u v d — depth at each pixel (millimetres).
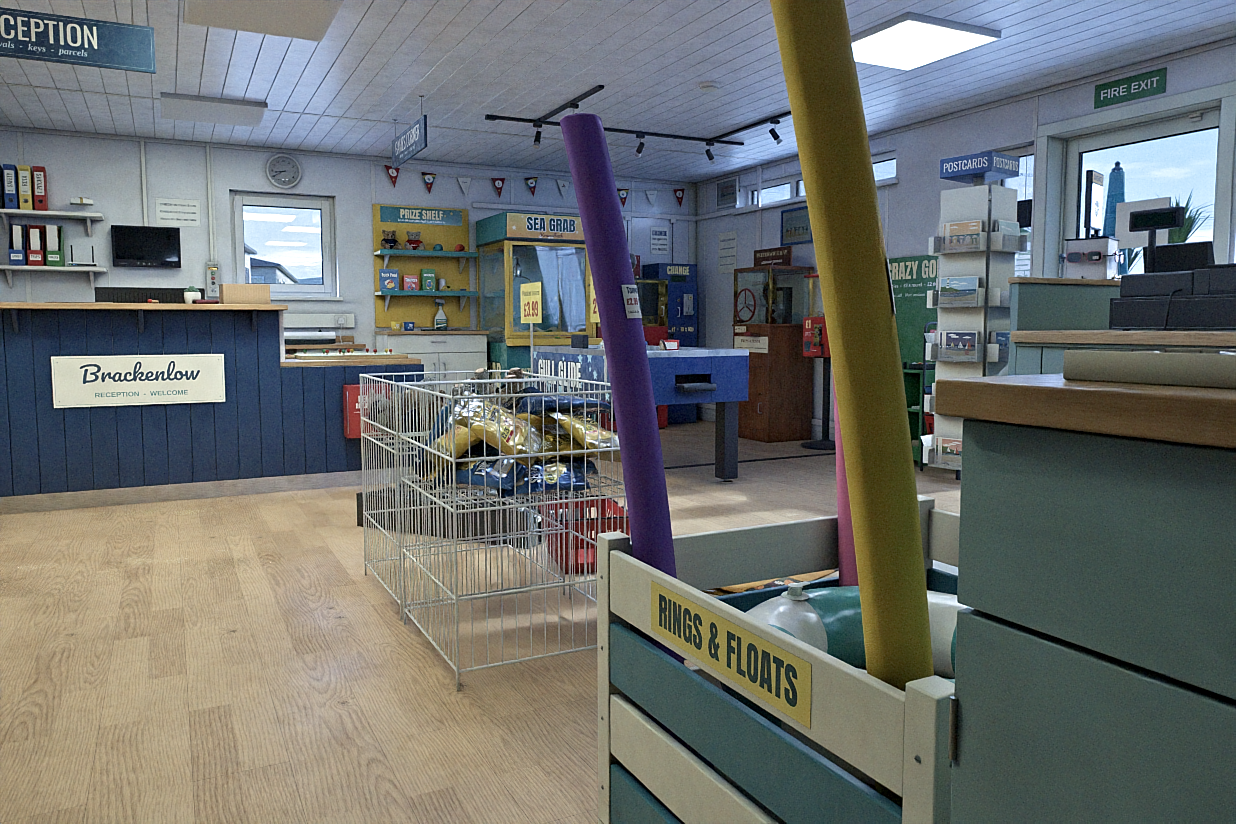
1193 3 3861
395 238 7402
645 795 1270
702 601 1102
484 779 1834
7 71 4844
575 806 1731
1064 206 5322
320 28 4053
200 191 6728
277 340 4953
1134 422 536
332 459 5136
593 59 4653
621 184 8328
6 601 3031
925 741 775
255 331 4897
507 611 2912
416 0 3803
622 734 1318
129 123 6092
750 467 5844
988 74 4950
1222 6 3898
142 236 6496
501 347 7223
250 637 2675
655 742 1226
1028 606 630
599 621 1367
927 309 6105
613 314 1305
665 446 6867
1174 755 541
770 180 7822
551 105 5624
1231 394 514
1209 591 519
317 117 5931
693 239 8724
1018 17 4032
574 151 1309
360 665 2452
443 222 7575
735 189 8099
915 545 831
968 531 675
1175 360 584
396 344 7027
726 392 5084
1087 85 5006
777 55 4592
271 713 2150
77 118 5942
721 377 5061
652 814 1242
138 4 3842
